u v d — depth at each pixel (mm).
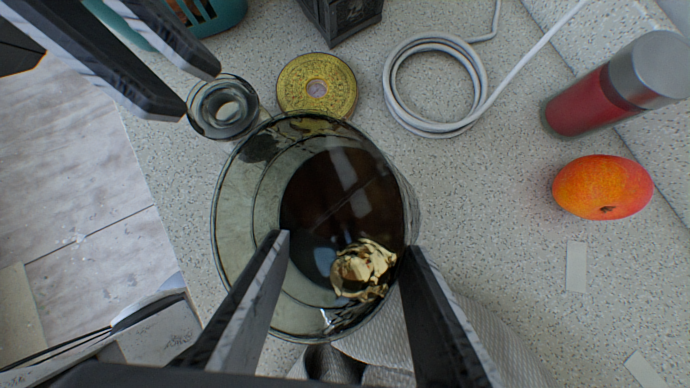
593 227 269
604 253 265
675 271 264
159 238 1122
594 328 251
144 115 71
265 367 236
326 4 243
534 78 300
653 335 251
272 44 298
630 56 199
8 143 1179
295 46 298
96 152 1183
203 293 246
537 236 266
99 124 1208
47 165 1166
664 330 253
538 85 298
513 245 264
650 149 268
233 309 57
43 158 1171
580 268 260
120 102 68
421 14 311
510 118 290
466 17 312
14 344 1030
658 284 261
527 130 287
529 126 288
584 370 244
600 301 256
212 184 266
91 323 1052
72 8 70
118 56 70
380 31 305
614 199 208
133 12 61
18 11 57
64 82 1242
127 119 276
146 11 62
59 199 1140
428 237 262
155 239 1120
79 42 62
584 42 277
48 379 349
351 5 260
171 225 257
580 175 224
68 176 1159
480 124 287
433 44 289
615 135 290
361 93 290
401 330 190
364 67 296
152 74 81
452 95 293
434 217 266
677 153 250
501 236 265
